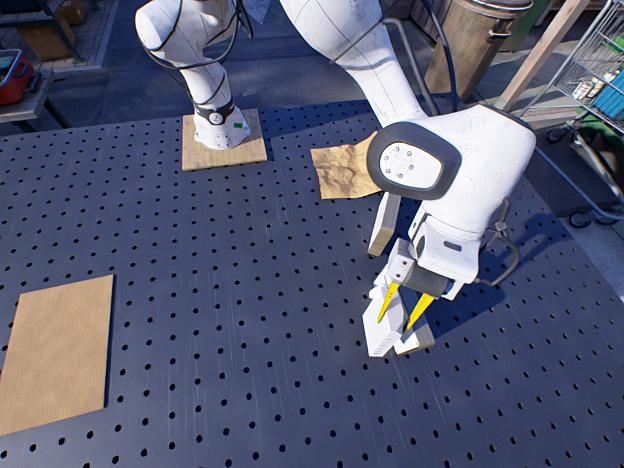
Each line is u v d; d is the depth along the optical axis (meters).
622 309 0.689
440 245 0.320
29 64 1.476
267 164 0.877
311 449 0.511
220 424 0.523
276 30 2.876
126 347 0.593
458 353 0.614
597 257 1.639
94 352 0.570
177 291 0.651
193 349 0.588
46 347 0.569
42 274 0.653
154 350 0.583
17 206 0.747
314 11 0.306
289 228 0.759
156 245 0.723
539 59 1.931
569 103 2.485
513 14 1.708
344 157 0.900
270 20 2.990
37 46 2.289
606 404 0.583
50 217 0.735
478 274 0.718
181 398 0.541
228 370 0.572
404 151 0.310
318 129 0.978
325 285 0.680
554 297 0.696
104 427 0.509
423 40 2.952
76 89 2.192
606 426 0.553
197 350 0.588
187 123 0.941
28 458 0.477
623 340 0.655
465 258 0.310
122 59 2.448
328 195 0.812
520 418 0.554
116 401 0.531
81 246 0.696
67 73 2.301
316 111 1.030
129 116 2.053
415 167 0.310
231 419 0.528
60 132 0.903
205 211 0.772
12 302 0.615
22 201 0.756
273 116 1.001
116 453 0.490
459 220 0.320
